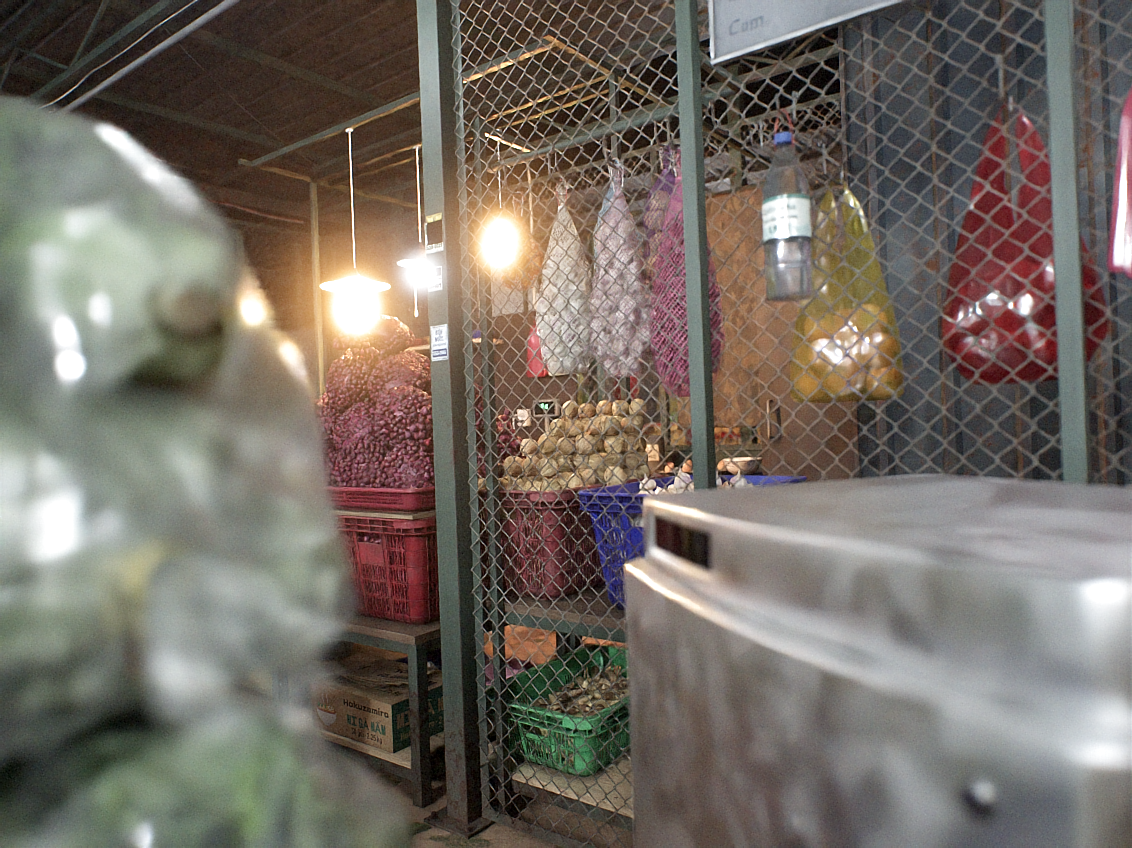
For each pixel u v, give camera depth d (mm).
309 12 4013
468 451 2152
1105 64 2070
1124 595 470
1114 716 474
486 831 2097
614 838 2038
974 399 2282
